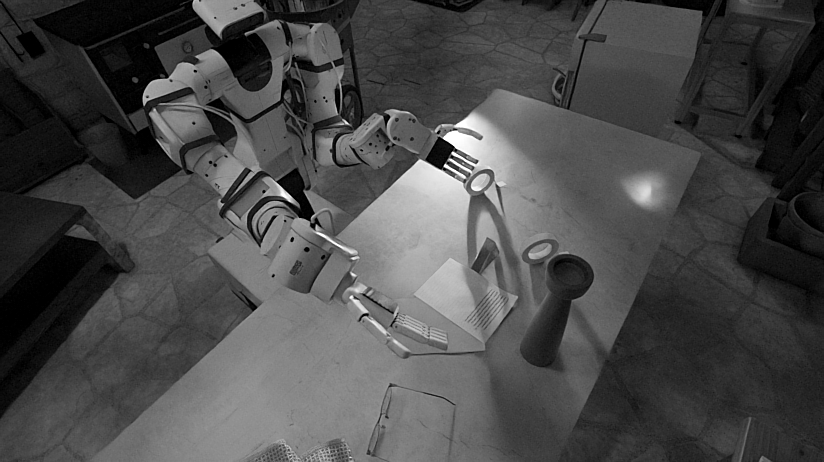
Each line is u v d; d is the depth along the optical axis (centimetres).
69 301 184.2
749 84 269.1
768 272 189.2
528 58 335.1
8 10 248.4
